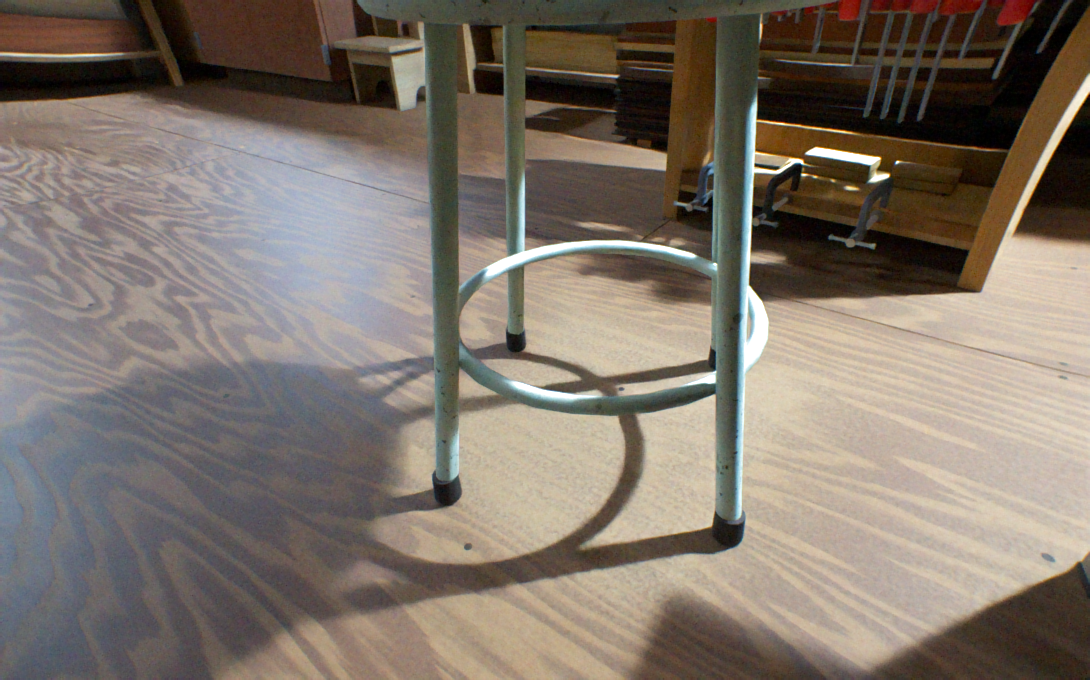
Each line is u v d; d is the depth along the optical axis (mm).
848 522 567
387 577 536
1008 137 1518
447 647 481
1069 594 508
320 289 996
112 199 1400
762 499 593
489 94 2221
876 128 1271
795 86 1334
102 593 538
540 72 2032
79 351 866
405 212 1272
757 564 533
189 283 1031
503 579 529
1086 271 943
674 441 664
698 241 1096
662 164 1472
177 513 608
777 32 1314
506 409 720
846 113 1291
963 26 1133
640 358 797
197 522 597
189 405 752
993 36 1118
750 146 395
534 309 916
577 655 472
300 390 769
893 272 967
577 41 1944
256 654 483
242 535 582
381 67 2176
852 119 1290
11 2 2256
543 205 1280
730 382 473
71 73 2629
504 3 318
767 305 898
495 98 2162
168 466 664
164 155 1693
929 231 915
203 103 2258
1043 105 777
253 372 806
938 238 911
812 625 485
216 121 2012
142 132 1916
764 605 501
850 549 542
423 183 1424
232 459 669
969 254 891
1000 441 648
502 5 319
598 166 1482
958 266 975
